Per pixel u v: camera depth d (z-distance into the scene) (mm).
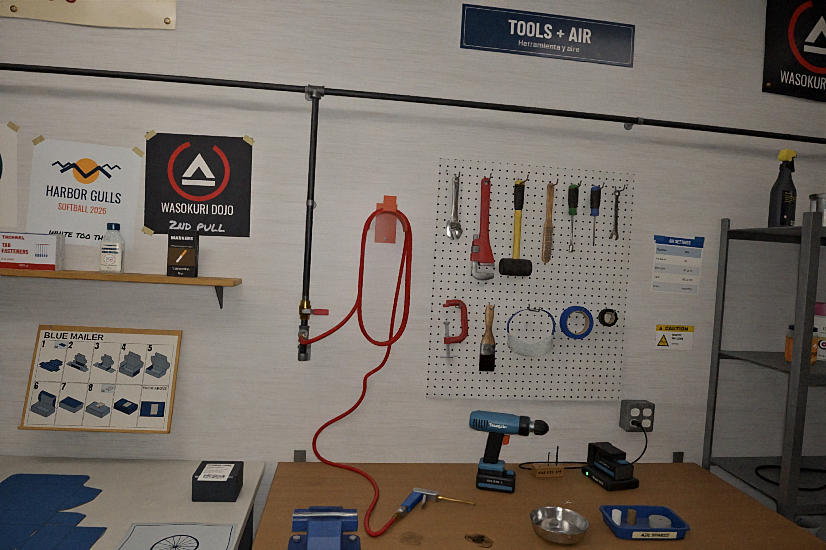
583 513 1538
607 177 1878
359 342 1817
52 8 1646
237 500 1501
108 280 1586
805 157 1996
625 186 1887
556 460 1811
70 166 1680
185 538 1286
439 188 1806
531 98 1854
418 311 1838
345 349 1812
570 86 1870
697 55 1924
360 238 1803
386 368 1832
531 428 1641
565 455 1926
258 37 1734
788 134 1893
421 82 1805
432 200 1827
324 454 1819
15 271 1552
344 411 1821
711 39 1928
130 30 1684
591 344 1897
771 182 1982
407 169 1812
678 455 1971
